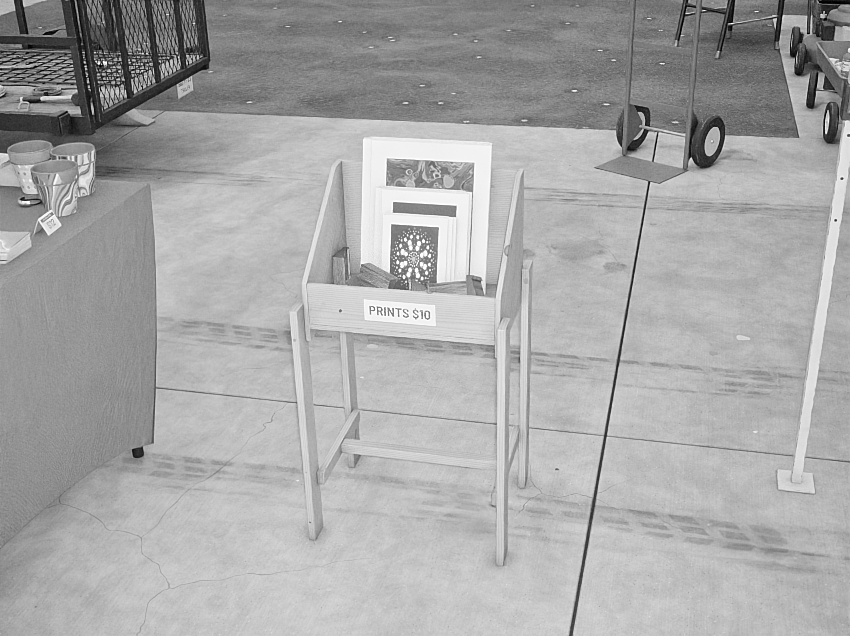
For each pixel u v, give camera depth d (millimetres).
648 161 5189
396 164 2482
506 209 2494
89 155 2675
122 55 4742
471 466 2641
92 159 2690
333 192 2505
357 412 2835
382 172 2494
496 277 2575
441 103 6252
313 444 2554
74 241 2476
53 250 2398
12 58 5613
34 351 2367
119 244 2680
